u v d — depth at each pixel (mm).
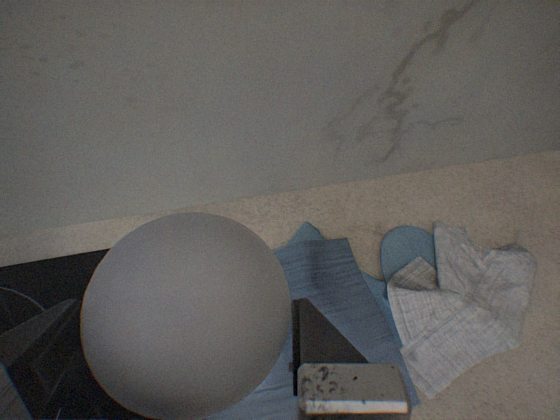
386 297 349
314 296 338
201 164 357
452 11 284
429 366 320
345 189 437
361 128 371
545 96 401
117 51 246
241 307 86
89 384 296
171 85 277
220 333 84
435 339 327
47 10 216
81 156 313
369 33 282
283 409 298
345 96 330
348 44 286
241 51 268
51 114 273
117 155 321
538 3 297
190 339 82
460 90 360
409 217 420
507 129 436
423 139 412
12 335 97
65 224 382
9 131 276
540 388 323
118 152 319
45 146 295
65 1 214
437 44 307
